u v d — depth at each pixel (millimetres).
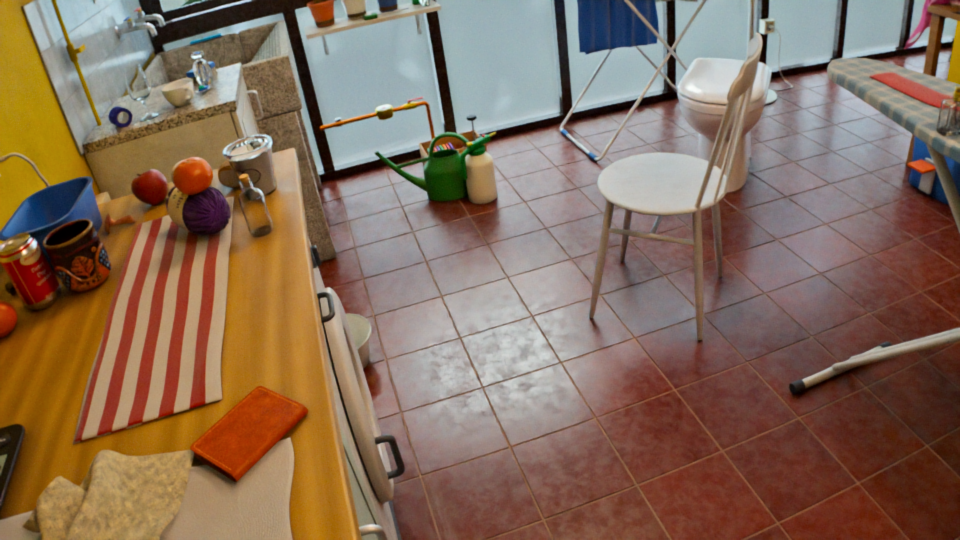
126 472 618
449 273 2485
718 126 2482
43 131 1417
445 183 2917
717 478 1574
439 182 2917
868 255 2242
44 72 1480
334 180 3324
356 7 2791
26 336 868
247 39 2790
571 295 2278
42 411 723
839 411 1682
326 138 3226
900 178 2672
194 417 690
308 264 928
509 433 1797
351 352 1432
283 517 567
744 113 1676
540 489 1627
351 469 880
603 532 1497
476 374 2013
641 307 2175
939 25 2339
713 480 1571
